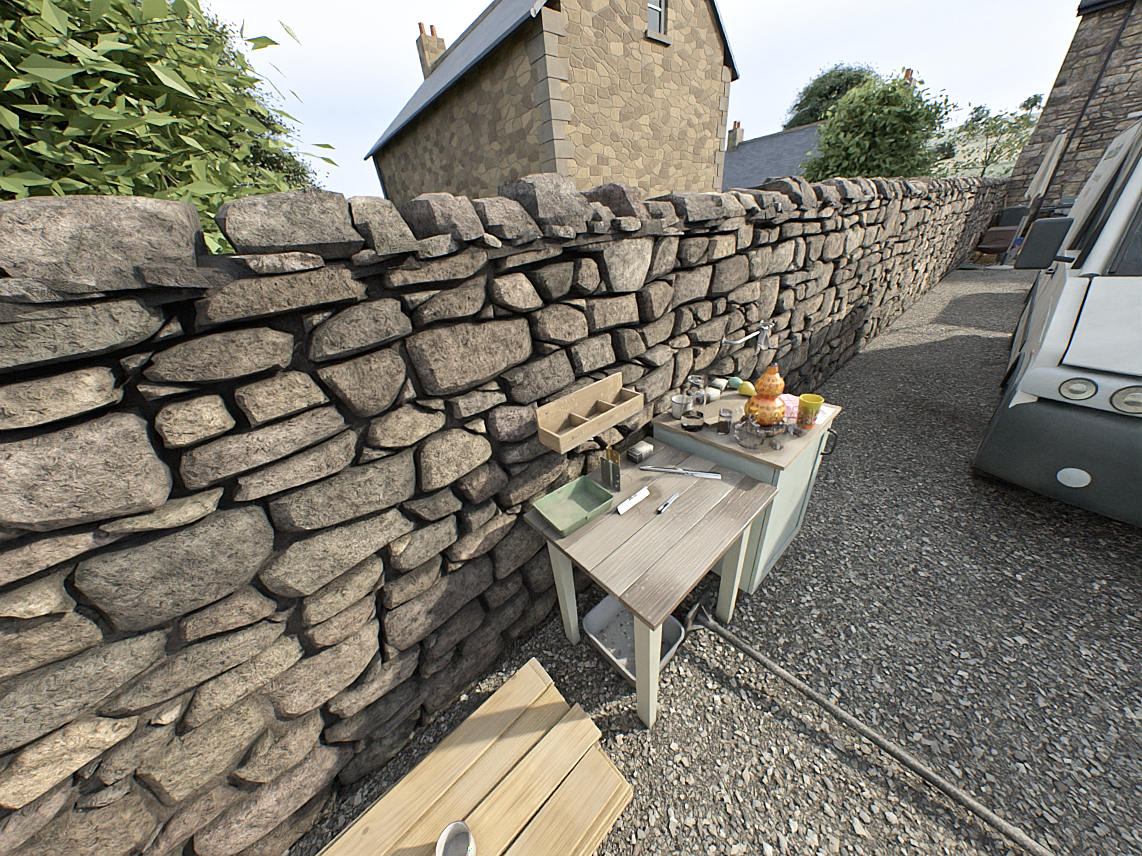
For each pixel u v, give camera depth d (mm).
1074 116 9941
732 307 1958
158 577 729
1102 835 991
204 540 755
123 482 650
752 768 1187
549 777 1073
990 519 1960
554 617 1744
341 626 1017
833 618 1588
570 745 1135
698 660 1487
